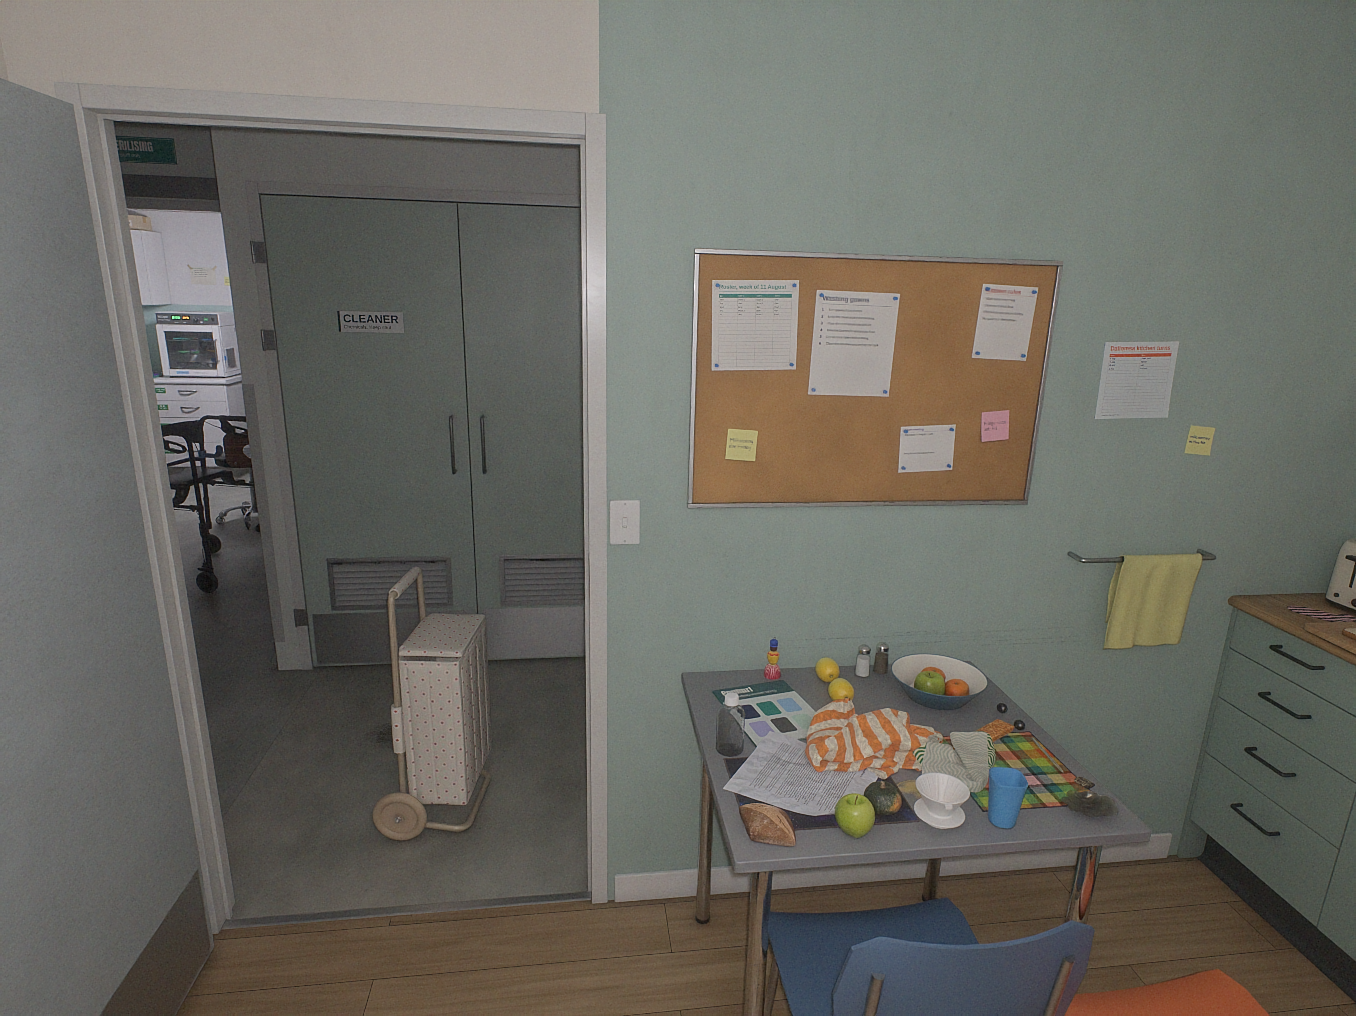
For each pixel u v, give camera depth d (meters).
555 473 3.570
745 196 1.839
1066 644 2.298
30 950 1.419
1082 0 1.824
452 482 3.517
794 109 1.802
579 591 3.748
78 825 1.554
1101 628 2.300
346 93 1.672
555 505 3.610
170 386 6.763
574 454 3.558
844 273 1.907
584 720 3.286
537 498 3.590
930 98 1.836
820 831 1.502
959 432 2.060
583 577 3.742
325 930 2.185
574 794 2.803
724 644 2.146
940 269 1.937
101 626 1.633
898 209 1.895
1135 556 2.173
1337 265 2.092
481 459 3.507
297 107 1.660
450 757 2.493
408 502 3.514
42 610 1.457
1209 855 2.543
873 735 1.728
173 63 1.615
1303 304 2.109
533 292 3.346
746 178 1.828
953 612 2.217
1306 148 1.993
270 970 2.053
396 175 3.155
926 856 1.469
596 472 1.959
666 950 2.150
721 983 2.051
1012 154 1.897
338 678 3.579
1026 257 1.970
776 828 1.452
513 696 3.463
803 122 1.813
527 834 2.591
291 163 3.093
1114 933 2.249
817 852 1.445
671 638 2.119
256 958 2.089
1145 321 2.060
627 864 2.296
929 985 1.172
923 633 2.222
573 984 2.037
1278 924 2.287
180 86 1.628
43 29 1.570
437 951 2.126
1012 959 1.165
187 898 1.969
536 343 3.404
